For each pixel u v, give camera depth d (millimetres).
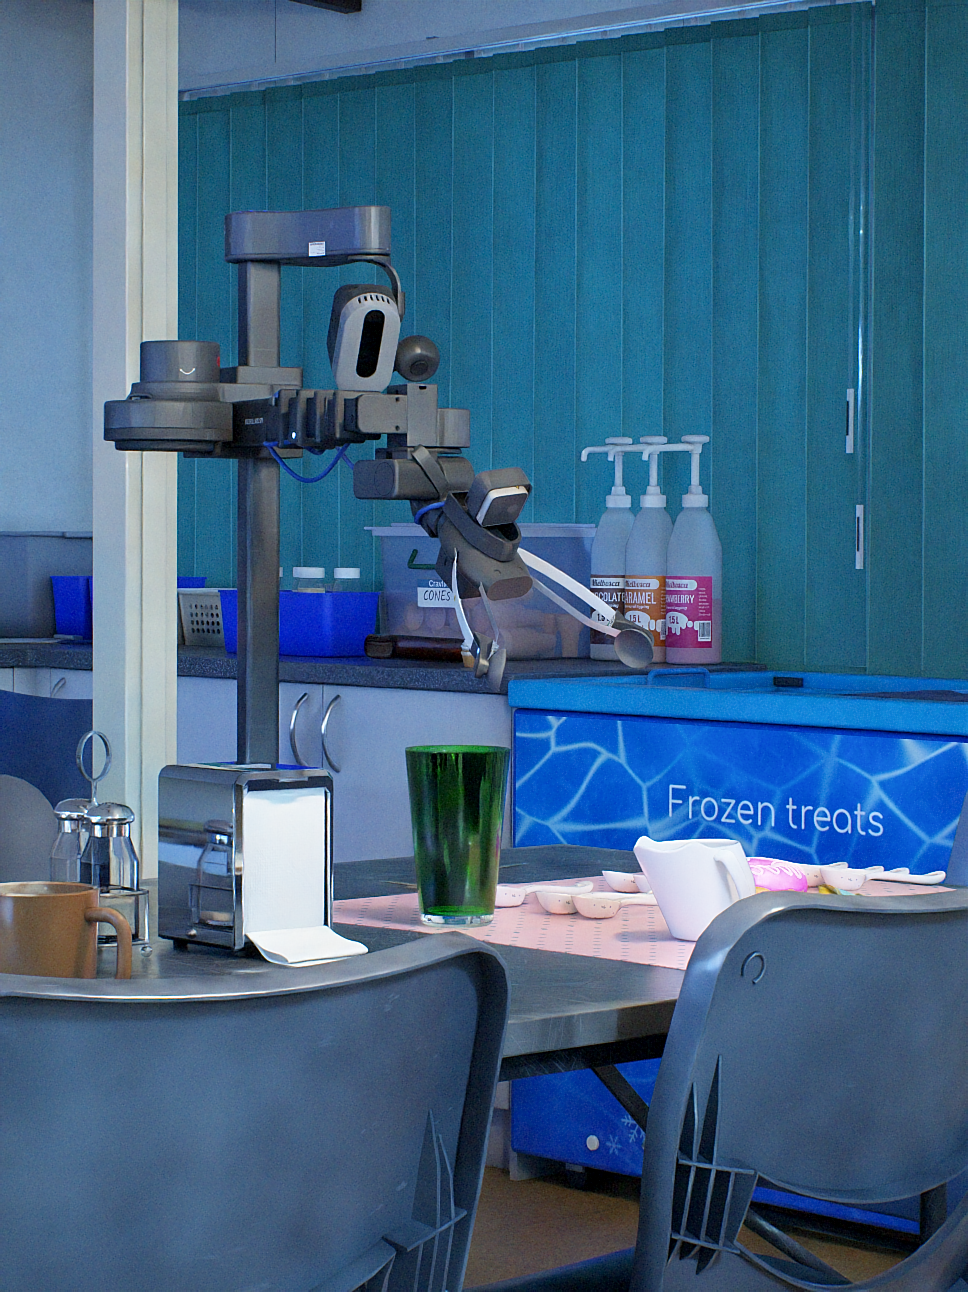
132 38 4606
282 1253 2017
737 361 6012
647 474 6185
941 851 4773
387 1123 2056
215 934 2616
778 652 5950
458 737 5584
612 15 6194
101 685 4672
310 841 2643
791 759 4981
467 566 3126
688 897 2684
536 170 6370
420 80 6607
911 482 5726
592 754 5292
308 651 6074
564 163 6334
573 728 5323
